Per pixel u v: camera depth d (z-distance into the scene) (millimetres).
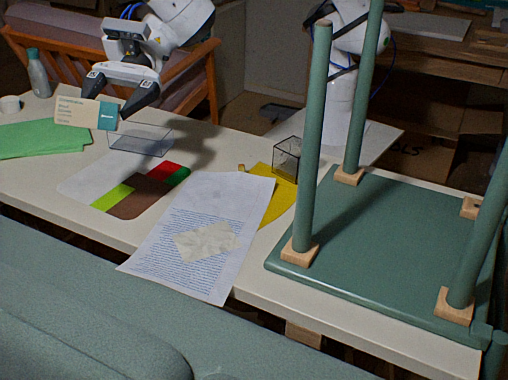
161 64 969
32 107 1466
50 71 2429
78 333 714
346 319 834
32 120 1360
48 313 744
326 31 671
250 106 3186
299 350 752
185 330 778
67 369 698
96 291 842
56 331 718
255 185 1133
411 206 1062
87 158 1238
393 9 2268
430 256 934
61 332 716
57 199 1095
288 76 3205
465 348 790
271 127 2956
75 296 832
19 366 735
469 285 768
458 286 778
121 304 819
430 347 790
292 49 3094
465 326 797
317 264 910
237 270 922
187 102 2628
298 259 897
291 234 979
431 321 806
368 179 1145
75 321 734
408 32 2098
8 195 1107
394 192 1104
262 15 3071
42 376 716
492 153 2756
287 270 898
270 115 3041
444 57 2005
